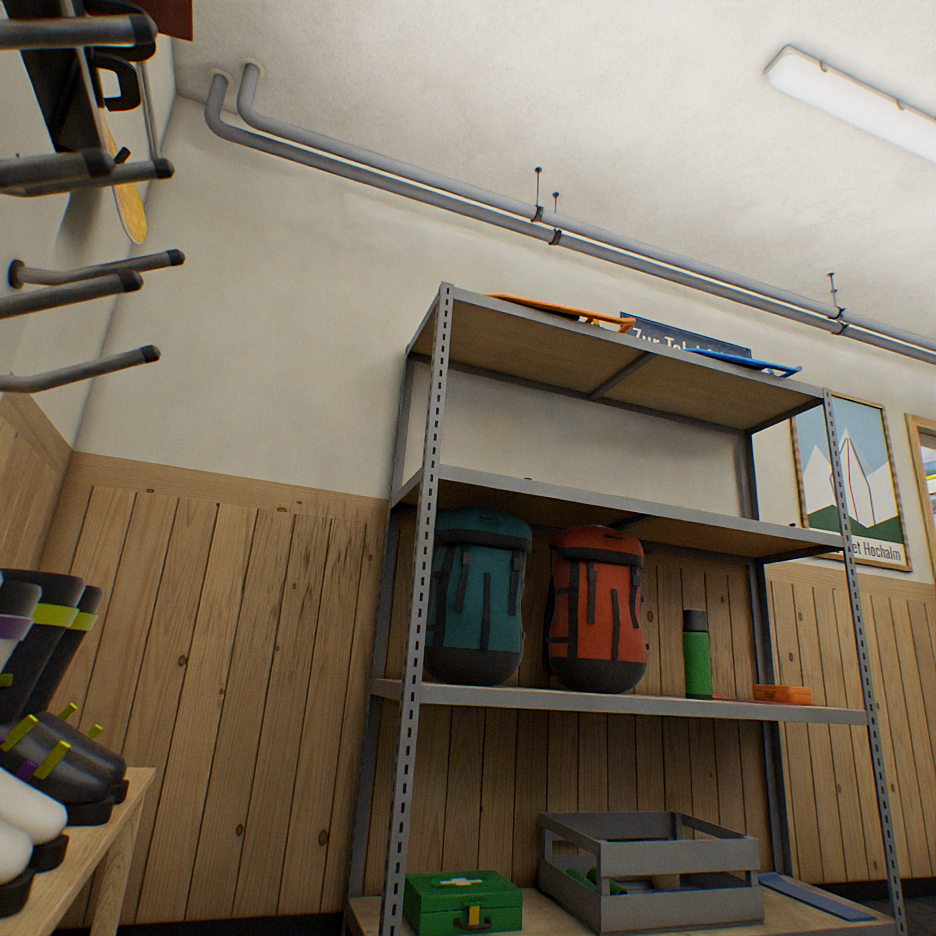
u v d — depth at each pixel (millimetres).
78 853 770
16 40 647
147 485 1734
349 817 1677
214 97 1992
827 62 1865
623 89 1992
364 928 1414
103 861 1466
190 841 1537
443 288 1747
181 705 1613
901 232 2519
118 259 1794
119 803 1030
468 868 1746
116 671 1583
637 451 2386
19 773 771
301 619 1778
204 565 1728
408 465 2032
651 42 1841
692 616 1871
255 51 1947
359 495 1944
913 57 1834
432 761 1794
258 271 2039
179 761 1576
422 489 1558
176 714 1606
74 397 1627
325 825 1651
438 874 1573
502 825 1812
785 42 1816
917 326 3138
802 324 2961
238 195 2093
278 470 1876
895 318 3085
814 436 2757
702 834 2028
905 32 1767
